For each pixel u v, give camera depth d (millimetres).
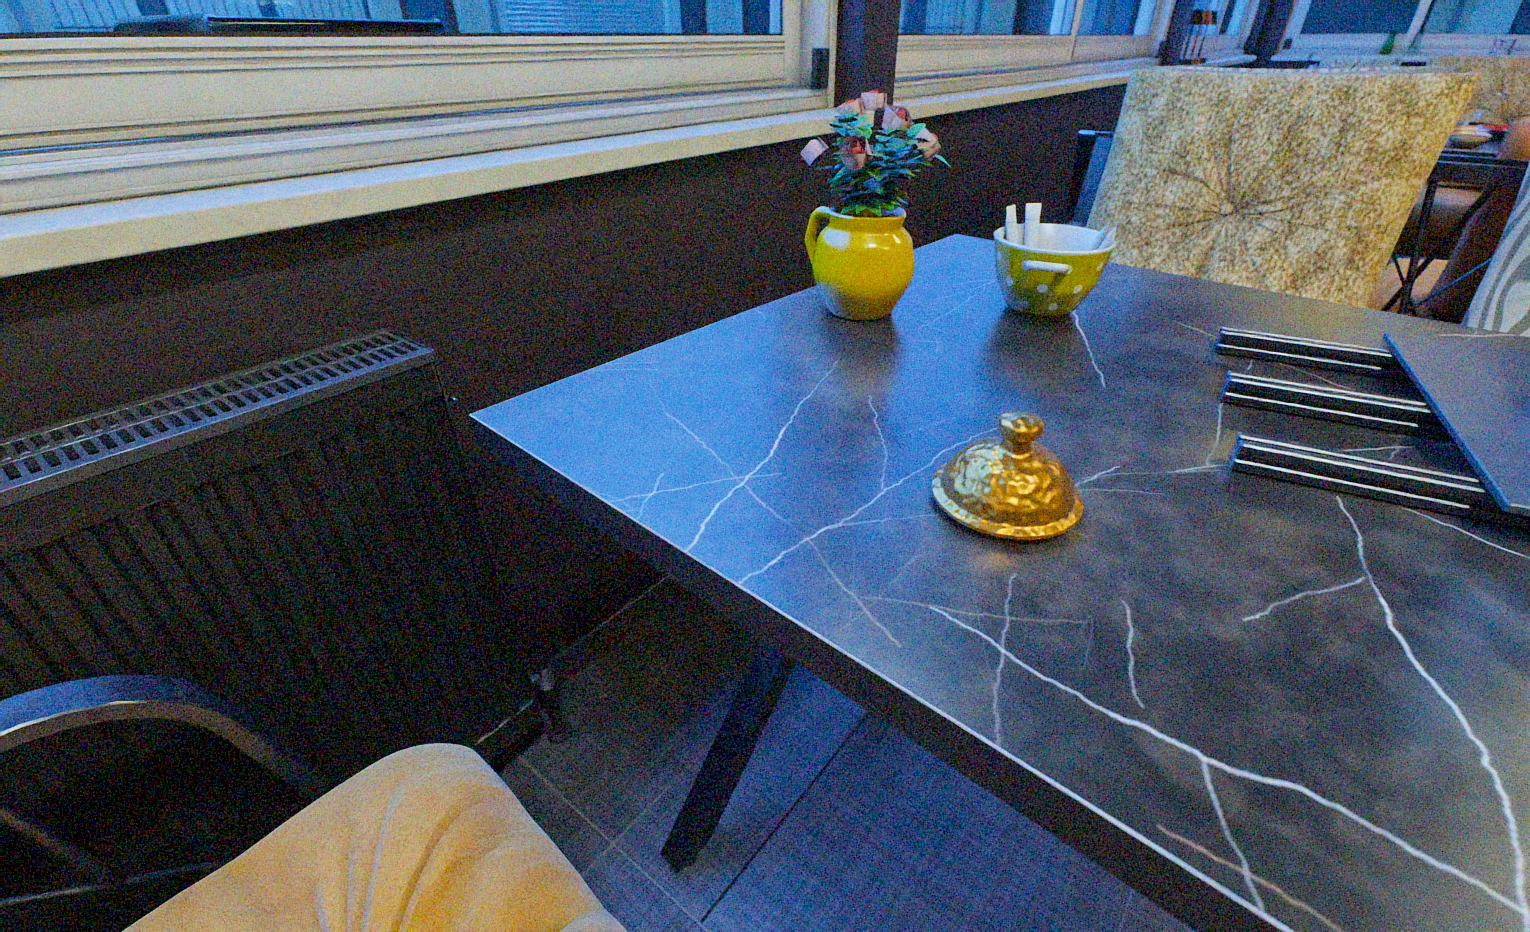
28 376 557
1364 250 1106
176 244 576
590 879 925
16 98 572
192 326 630
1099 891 905
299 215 638
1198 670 305
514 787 1041
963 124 1706
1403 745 271
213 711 495
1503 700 289
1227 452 465
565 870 519
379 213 723
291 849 493
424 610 779
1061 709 288
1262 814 248
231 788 677
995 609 339
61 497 498
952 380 565
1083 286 651
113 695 452
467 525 794
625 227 986
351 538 682
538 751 1094
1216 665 307
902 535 390
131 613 557
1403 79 1076
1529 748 269
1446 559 368
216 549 590
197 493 568
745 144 1072
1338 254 1119
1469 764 264
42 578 506
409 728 821
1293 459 424
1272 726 279
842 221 634
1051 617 334
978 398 537
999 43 1858
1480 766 263
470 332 851
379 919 453
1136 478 438
